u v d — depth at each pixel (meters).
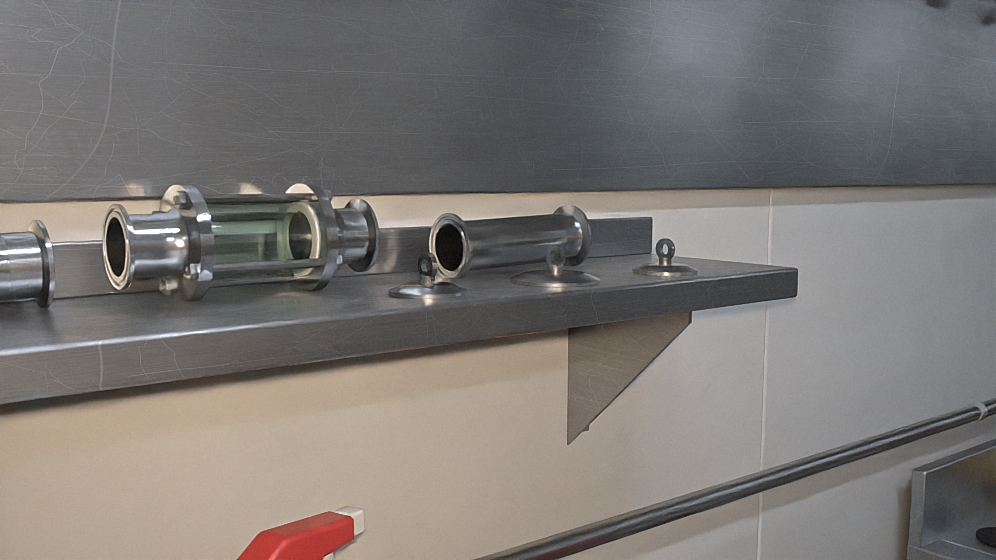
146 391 0.653
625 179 0.893
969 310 1.363
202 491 0.684
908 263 1.248
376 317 0.560
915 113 1.196
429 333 0.584
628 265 0.824
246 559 0.570
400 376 0.779
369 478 0.769
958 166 1.275
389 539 0.786
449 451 0.816
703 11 0.939
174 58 0.629
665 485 0.991
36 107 0.580
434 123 0.758
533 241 0.755
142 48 0.615
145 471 0.657
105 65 0.602
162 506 0.667
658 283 0.706
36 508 0.616
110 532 0.646
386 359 0.769
